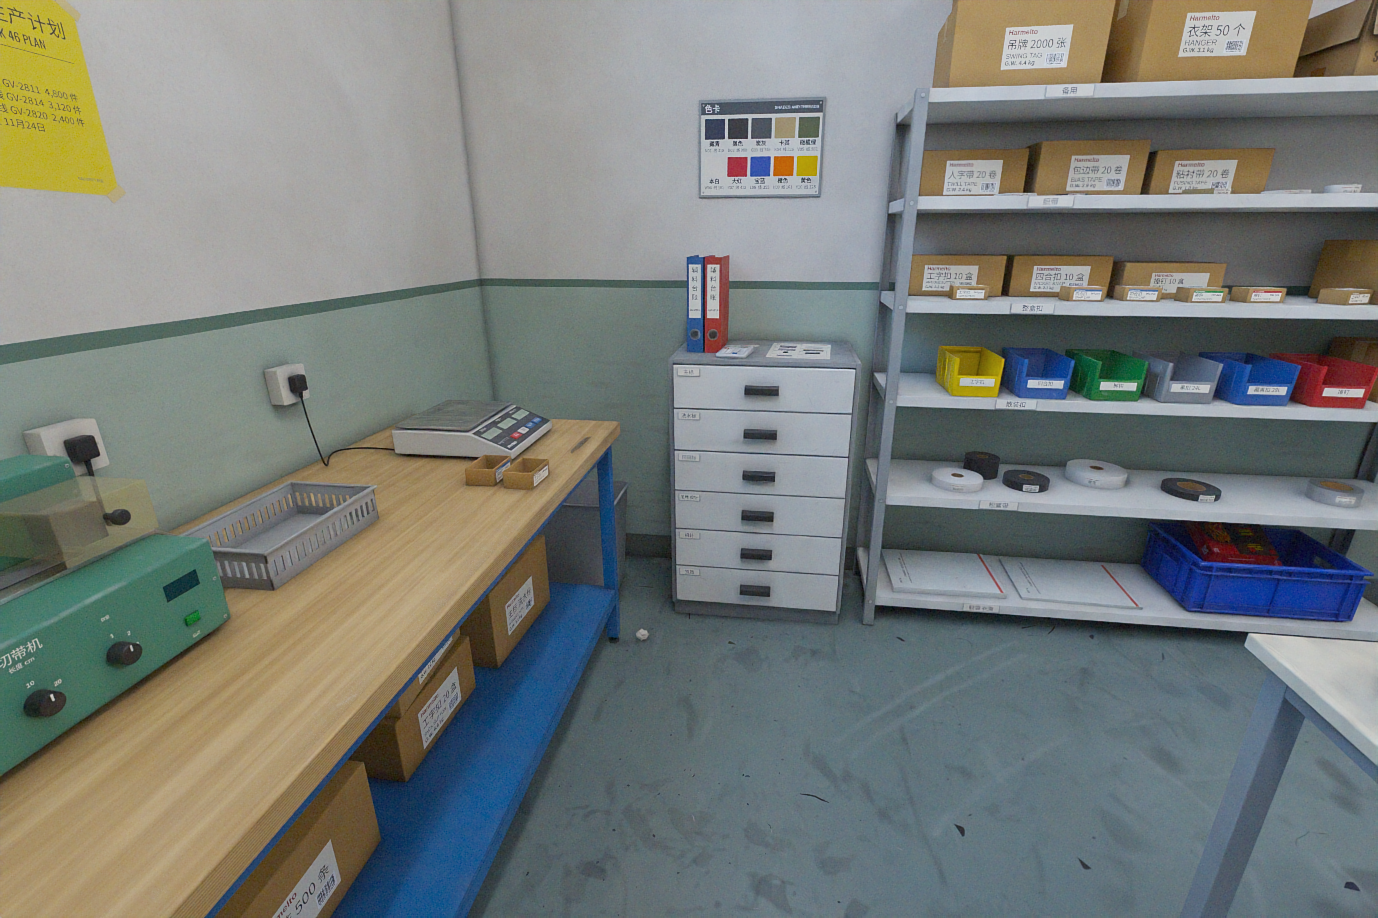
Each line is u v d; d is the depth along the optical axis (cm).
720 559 227.4
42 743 71.3
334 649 90.6
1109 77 185.7
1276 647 94.3
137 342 119.6
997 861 145.3
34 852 60.8
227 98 136.2
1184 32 167.9
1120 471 225.5
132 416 119.2
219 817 64.5
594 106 225.6
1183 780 166.9
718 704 193.9
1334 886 139.7
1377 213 204.8
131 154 116.9
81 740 74.3
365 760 138.9
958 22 174.1
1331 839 150.6
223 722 77.0
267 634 94.0
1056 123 208.5
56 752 72.6
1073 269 204.0
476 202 242.3
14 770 70.1
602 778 167.5
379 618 98.0
